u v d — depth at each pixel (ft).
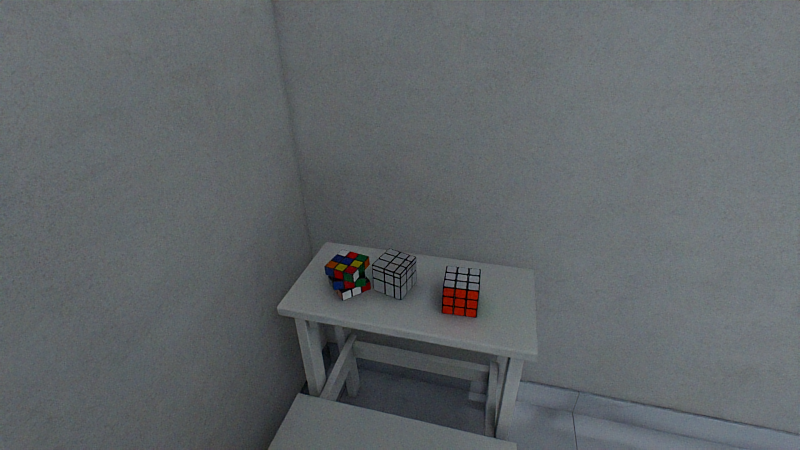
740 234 2.300
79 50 1.306
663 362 2.906
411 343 3.494
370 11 2.192
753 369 2.743
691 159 2.163
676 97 2.032
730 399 2.924
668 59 1.958
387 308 2.173
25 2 1.148
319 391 2.669
